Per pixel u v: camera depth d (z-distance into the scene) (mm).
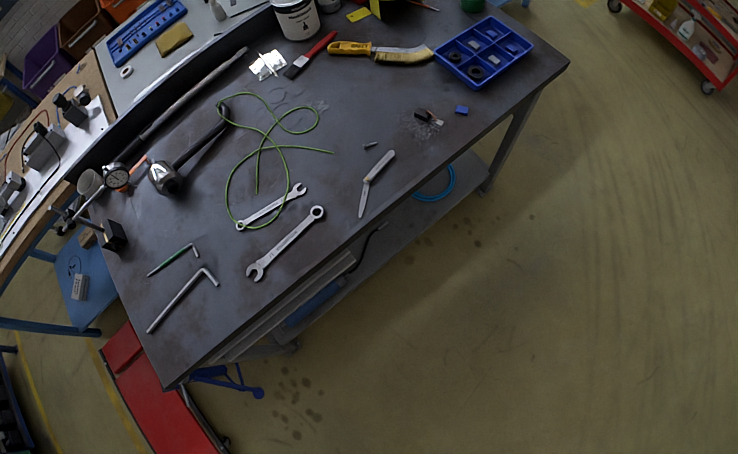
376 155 751
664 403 1219
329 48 833
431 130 754
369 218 712
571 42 1851
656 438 1174
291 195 742
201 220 758
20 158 984
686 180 1512
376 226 1439
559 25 1901
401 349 1477
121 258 759
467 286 1520
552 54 784
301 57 849
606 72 1762
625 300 1400
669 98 1667
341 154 762
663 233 1456
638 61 1767
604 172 1589
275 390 1482
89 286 1552
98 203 818
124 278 742
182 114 861
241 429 1443
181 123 852
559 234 1533
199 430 1356
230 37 842
